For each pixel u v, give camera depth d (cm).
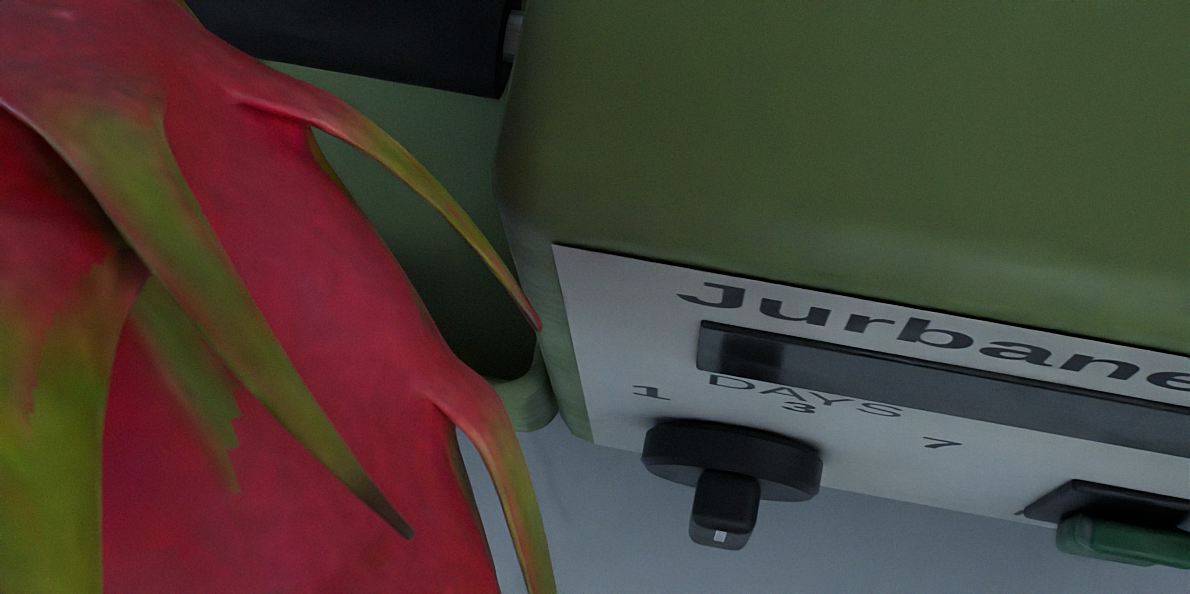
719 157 16.5
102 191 10.4
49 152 10.9
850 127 16.5
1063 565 30.4
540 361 26.9
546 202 16.6
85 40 11.6
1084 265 16.2
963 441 23.0
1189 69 16.6
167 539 10.3
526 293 20.6
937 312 17.0
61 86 10.8
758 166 16.5
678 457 24.9
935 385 19.6
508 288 13.2
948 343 18.0
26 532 9.1
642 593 30.4
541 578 13.4
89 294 10.2
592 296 18.9
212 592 10.4
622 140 16.5
